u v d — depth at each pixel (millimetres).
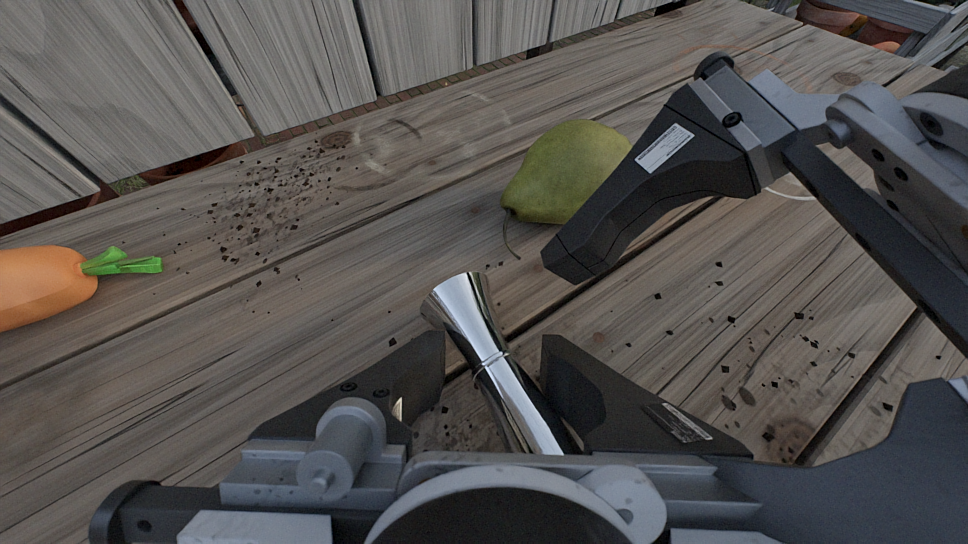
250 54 244
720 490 78
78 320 196
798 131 103
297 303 204
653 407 105
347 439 74
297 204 249
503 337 162
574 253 139
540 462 66
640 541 64
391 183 264
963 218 64
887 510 63
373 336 192
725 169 111
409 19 289
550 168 205
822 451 161
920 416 64
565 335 194
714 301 207
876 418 170
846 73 370
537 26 366
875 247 83
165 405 170
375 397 107
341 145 290
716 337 194
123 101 223
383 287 211
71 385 175
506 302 205
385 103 1774
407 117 314
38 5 180
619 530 57
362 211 247
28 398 172
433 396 145
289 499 77
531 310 202
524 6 342
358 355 186
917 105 72
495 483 57
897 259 79
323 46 266
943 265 74
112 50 206
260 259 222
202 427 165
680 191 131
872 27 708
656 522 63
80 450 159
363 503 76
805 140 101
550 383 145
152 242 229
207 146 268
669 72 368
